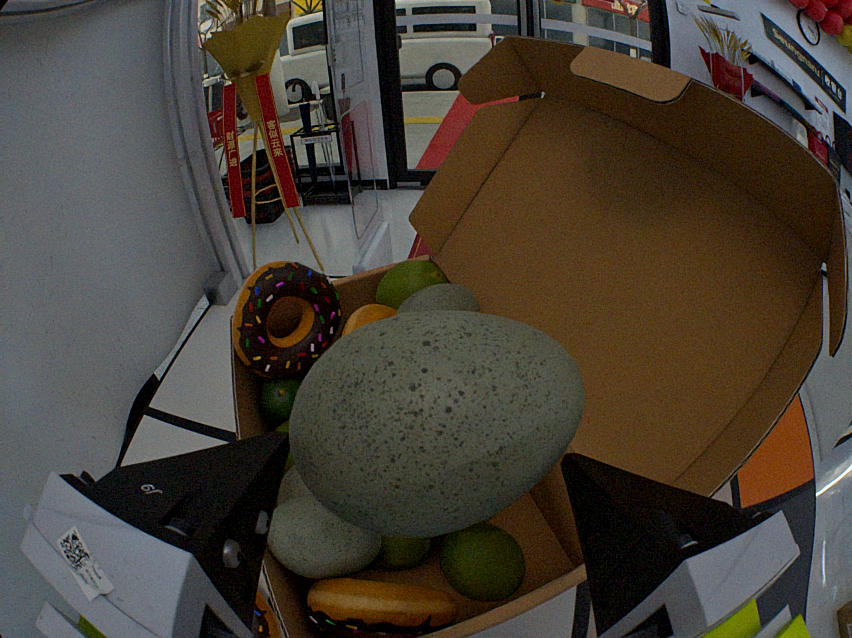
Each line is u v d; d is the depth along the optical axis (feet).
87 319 1.055
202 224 1.628
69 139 0.693
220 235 1.667
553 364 0.281
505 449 0.254
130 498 0.166
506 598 0.834
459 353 0.272
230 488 0.226
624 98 0.703
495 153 1.127
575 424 0.287
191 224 1.686
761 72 4.114
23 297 0.604
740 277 0.548
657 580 0.178
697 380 0.591
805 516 0.670
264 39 3.795
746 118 0.380
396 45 6.409
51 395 0.767
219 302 1.774
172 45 1.000
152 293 1.421
